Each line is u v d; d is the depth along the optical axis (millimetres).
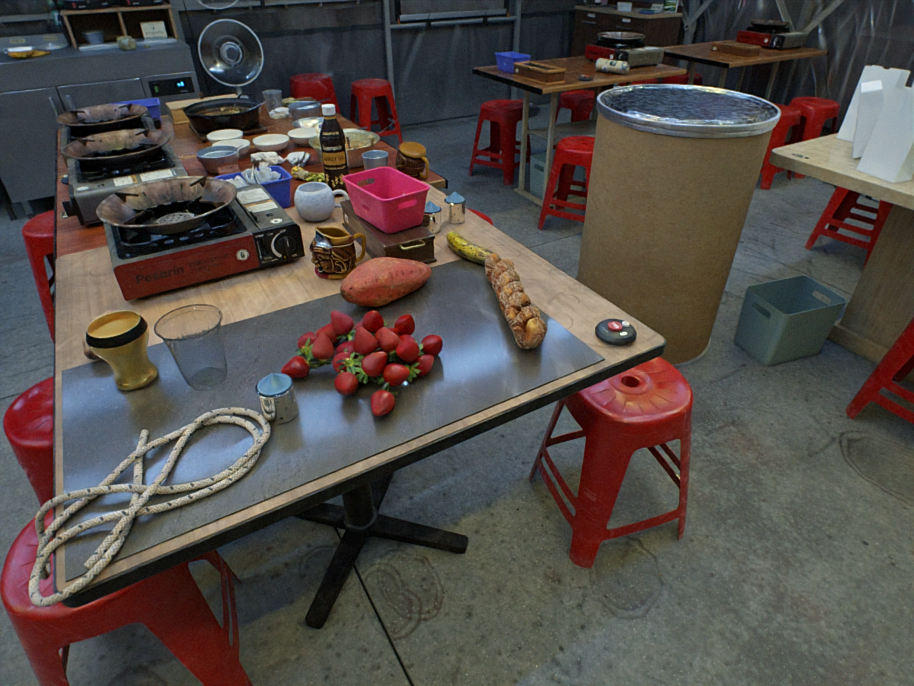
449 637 1322
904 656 1276
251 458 758
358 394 879
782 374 2119
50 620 897
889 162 1682
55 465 764
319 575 1452
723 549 1511
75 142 1580
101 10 3197
